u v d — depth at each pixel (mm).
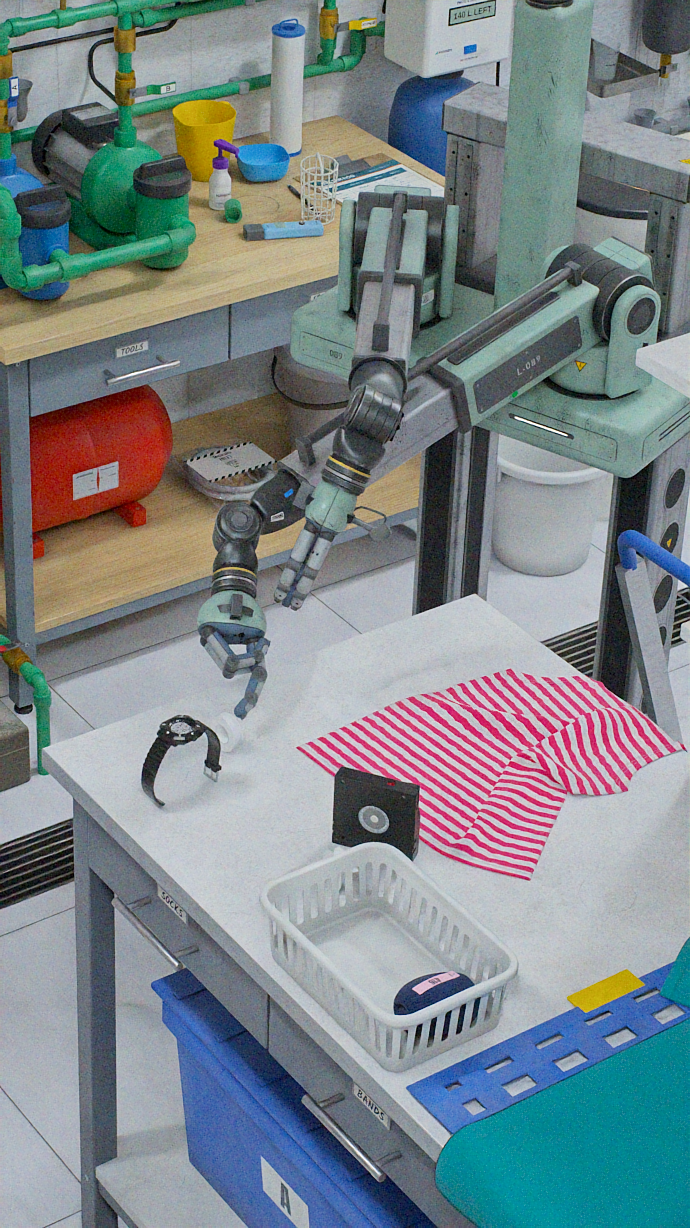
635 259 3725
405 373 3411
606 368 3747
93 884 3466
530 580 5454
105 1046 3624
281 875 3182
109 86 5110
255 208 5062
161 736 3249
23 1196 3938
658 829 3286
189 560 5107
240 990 3169
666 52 5765
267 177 5147
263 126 5374
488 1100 2848
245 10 5216
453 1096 2851
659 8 5711
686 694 5122
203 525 5220
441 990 2914
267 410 5630
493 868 3205
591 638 5305
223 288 4763
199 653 5182
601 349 3731
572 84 3761
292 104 5221
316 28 5339
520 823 3282
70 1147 4028
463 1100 2846
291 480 3519
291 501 3511
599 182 5353
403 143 5375
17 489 4724
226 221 5007
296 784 3338
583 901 3161
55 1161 4002
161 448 5111
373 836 3210
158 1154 3754
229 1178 3629
